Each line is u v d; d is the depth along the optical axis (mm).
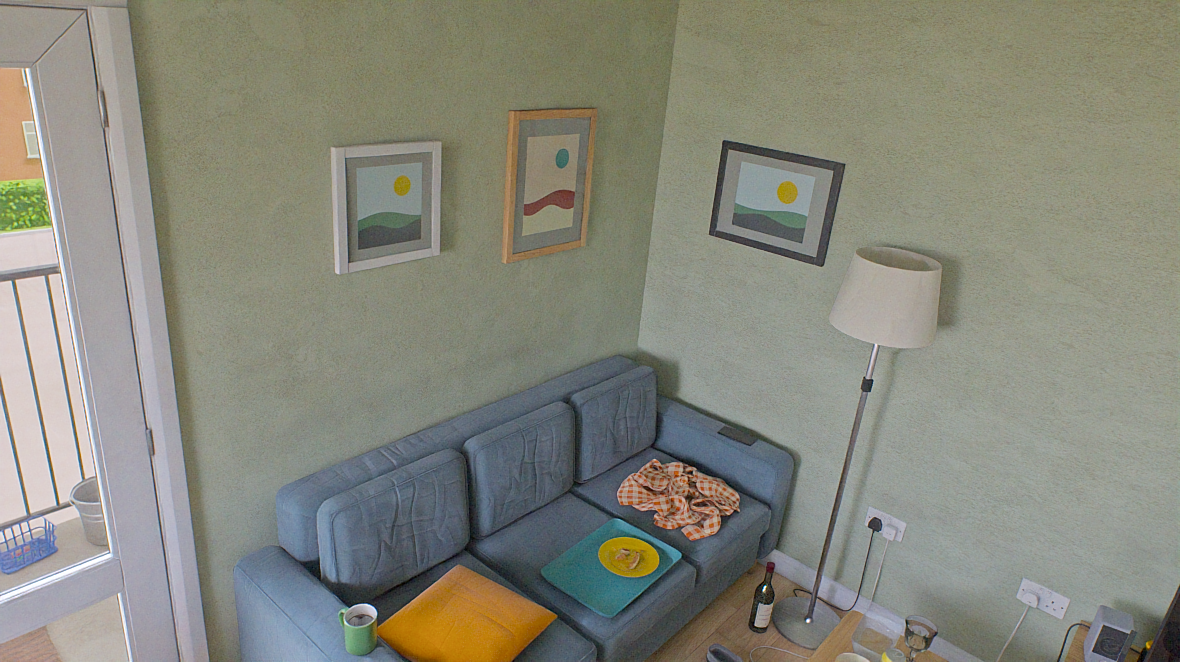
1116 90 2177
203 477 2125
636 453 3236
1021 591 2660
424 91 2272
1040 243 2389
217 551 2232
